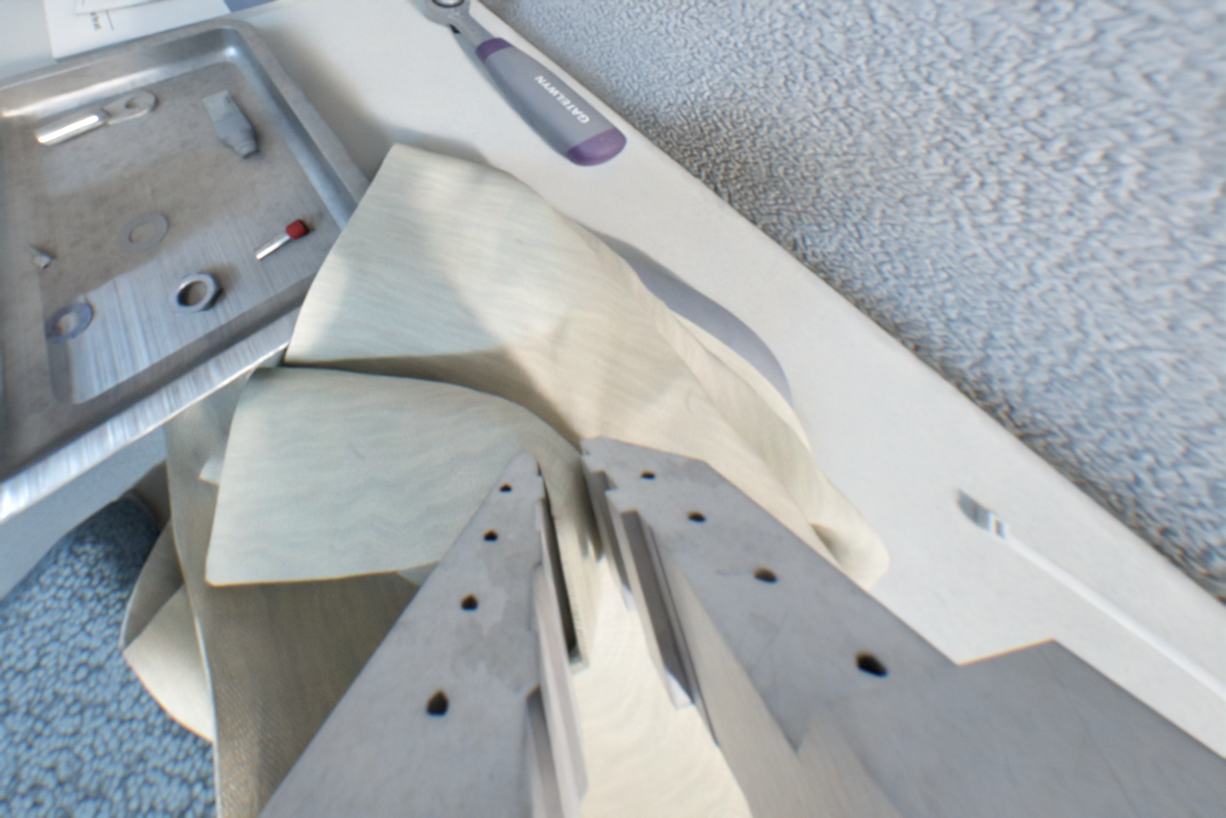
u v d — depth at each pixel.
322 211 0.153
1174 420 0.121
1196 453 0.120
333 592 0.086
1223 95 0.090
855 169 0.162
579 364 0.100
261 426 0.098
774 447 0.091
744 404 0.097
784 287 0.145
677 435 0.090
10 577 0.092
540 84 0.185
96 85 0.186
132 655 0.070
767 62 0.170
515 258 0.120
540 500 0.056
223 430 0.108
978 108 0.124
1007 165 0.125
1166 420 0.122
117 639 0.075
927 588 0.097
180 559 0.084
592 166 0.177
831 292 0.146
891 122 0.144
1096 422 0.136
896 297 0.172
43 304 0.127
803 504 0.085
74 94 0.183
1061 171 0.116
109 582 0.080
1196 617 0.096
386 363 0.112
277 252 0.142
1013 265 0.135
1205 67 0.090
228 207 0.152
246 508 0.086
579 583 0.052
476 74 0.214
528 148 0.182
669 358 0.098
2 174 0.154
